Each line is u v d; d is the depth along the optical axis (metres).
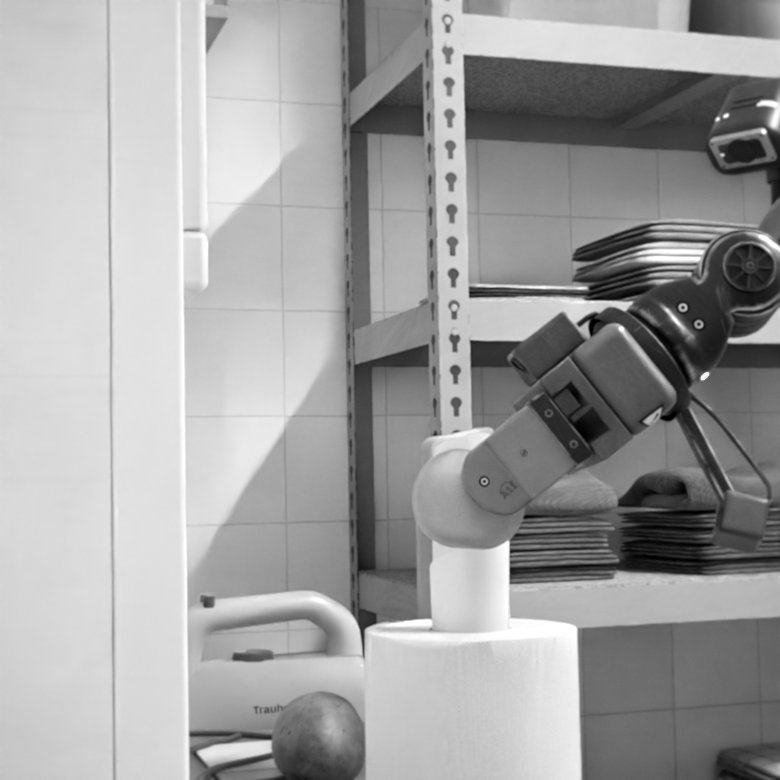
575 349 0.717
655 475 1.857
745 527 0.718
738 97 1.111
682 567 1.805
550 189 2.119
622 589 1.672
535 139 2.107
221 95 1.976
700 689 2.143
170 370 0.187
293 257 1.992
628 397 0.707
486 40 1.663
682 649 2.138
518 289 1.749
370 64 2.045
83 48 0.186
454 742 0.794
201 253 0.289
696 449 0.739
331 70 2.027
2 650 0.178
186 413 1.933
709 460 0.736
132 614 0.184
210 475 1.938
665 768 2.117
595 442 0.704
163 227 0.188
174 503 0.186
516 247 2.096
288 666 1.370
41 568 0.180
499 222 2.091
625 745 2.100
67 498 0.182
